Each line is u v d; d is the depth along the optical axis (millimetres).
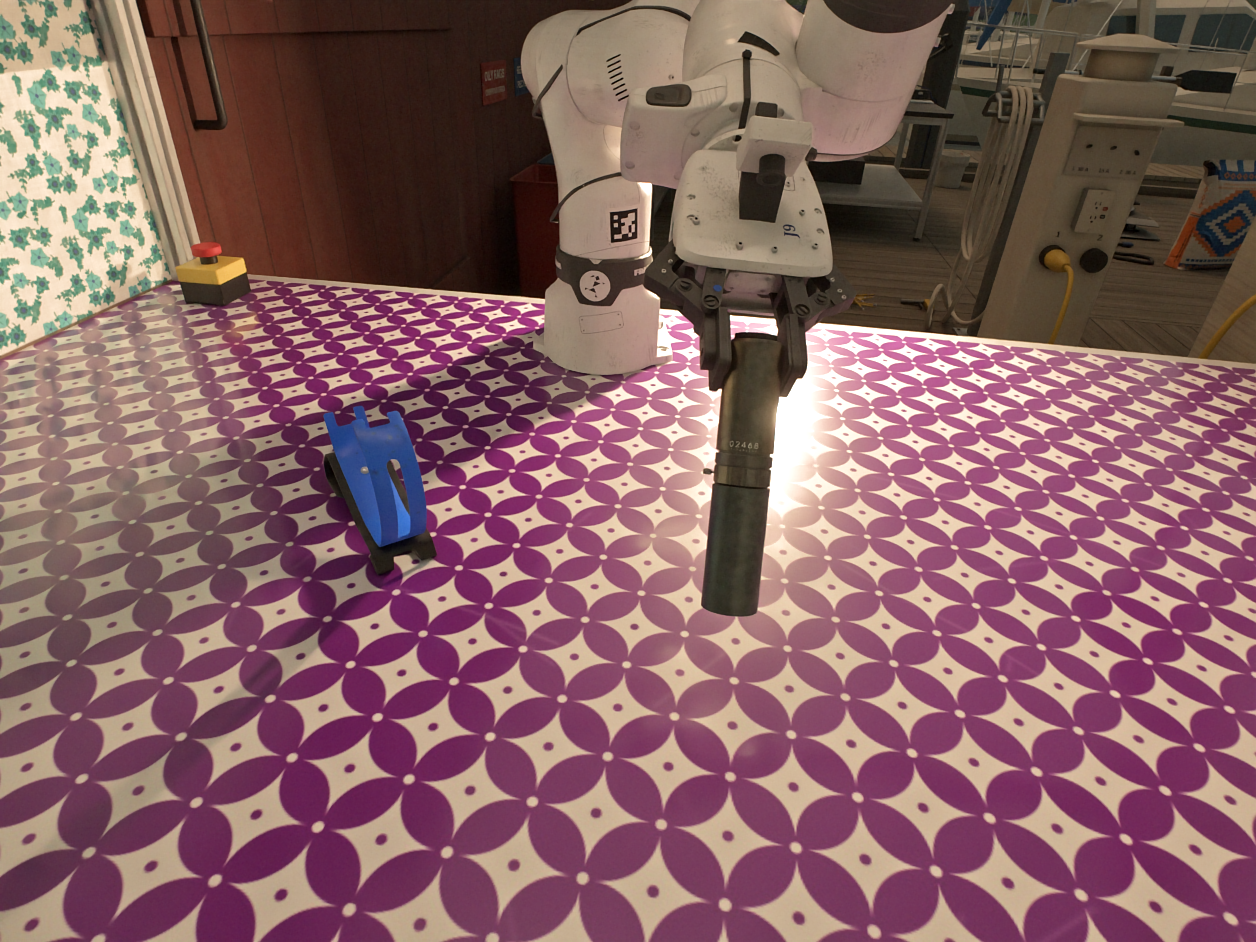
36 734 432
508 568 577
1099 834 398
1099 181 2036
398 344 955
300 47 1446
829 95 519
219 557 577
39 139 897
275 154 1410
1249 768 437
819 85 518
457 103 2398
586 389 857
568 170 800
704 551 603
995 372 938
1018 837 396
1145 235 4576
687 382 882
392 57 1823
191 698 459
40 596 532
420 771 420
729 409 410
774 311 457
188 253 1124
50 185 920
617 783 418
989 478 715
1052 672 500
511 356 933
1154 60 1911
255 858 373
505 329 1012
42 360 883
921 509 665
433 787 412
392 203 1919
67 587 542
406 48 1891
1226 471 741
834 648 514
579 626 525
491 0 2589
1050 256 2107
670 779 421
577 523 631
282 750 429
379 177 1833
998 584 578
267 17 1310
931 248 4179
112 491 650
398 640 508
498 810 401
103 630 506
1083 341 2996
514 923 351
